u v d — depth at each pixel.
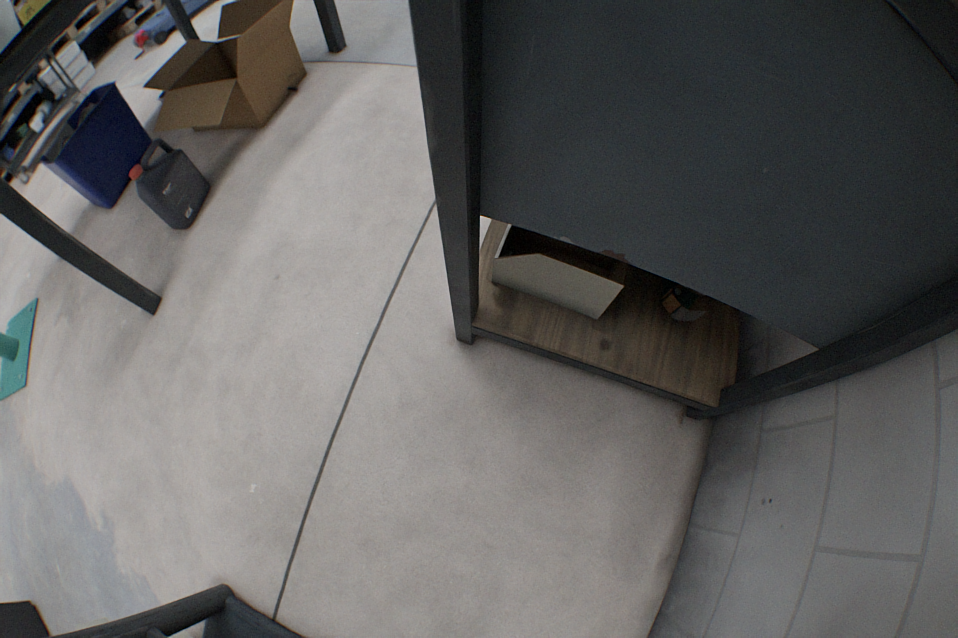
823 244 0.250
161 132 1.171
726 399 0.626
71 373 0.833
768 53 0.141
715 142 0.230
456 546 0.715
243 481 0.752
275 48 0.963
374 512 0.737
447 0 0.170
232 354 0.846
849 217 0.206
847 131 0.147
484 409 0.801
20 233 1.112
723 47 0.157
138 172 0.719
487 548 0.713
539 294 0.710
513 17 0.201
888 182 0.150
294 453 0.774
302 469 0.764
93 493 0.716
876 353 0.275
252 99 0.983
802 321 0.365
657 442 0.769
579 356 0.688
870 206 0.181
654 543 0.700
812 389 0.457
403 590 0.685
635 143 0.270
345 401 0.809
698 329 0.700
